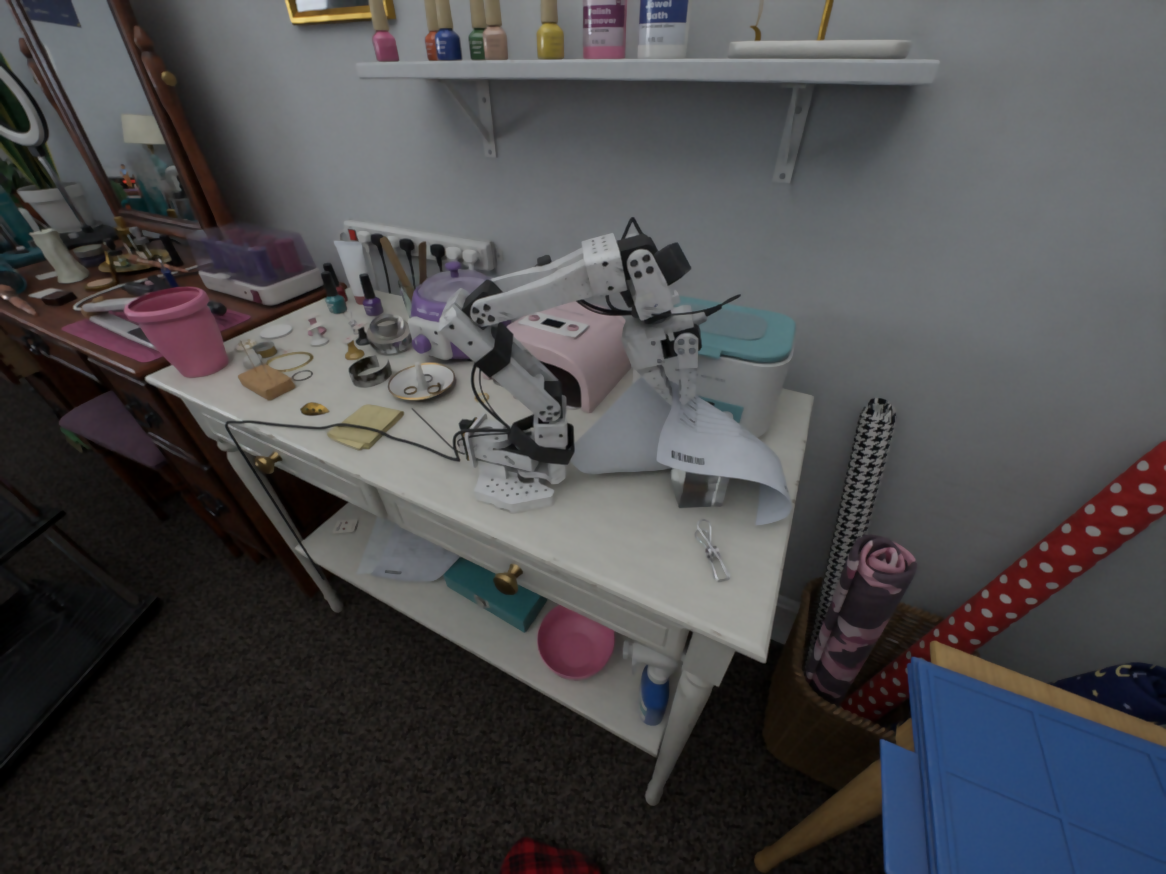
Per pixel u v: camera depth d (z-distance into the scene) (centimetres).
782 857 72.5
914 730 33.6
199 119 105.9
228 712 102.3
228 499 99.2
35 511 93.9
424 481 54.5
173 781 92.2
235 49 89.6
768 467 45.7
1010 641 85.2
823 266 64.3
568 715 102.1
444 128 78.9
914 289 60.8
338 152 92.5
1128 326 53.0
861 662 64.5
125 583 128.0
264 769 94.0
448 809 89.0
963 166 51.9
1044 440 63.8
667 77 48.5
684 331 40.1
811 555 95.8
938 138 51.5
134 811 88.3
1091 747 31.0
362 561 99.1
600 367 64.7
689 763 94.9
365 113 84.4
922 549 82.8
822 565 96.0
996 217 53.0
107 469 164.5
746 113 58.4
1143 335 52.8
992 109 48.3
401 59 75.3
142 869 81.7
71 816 87.5
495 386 70.5
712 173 64.1
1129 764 30.2
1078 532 60.4
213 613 121.0
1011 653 86.6
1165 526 62.7
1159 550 64.8
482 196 83.1
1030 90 46.3
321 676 108.6
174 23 92.9
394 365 75.5
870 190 57.0
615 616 49.4
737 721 101.0
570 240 80.1
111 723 100.3
